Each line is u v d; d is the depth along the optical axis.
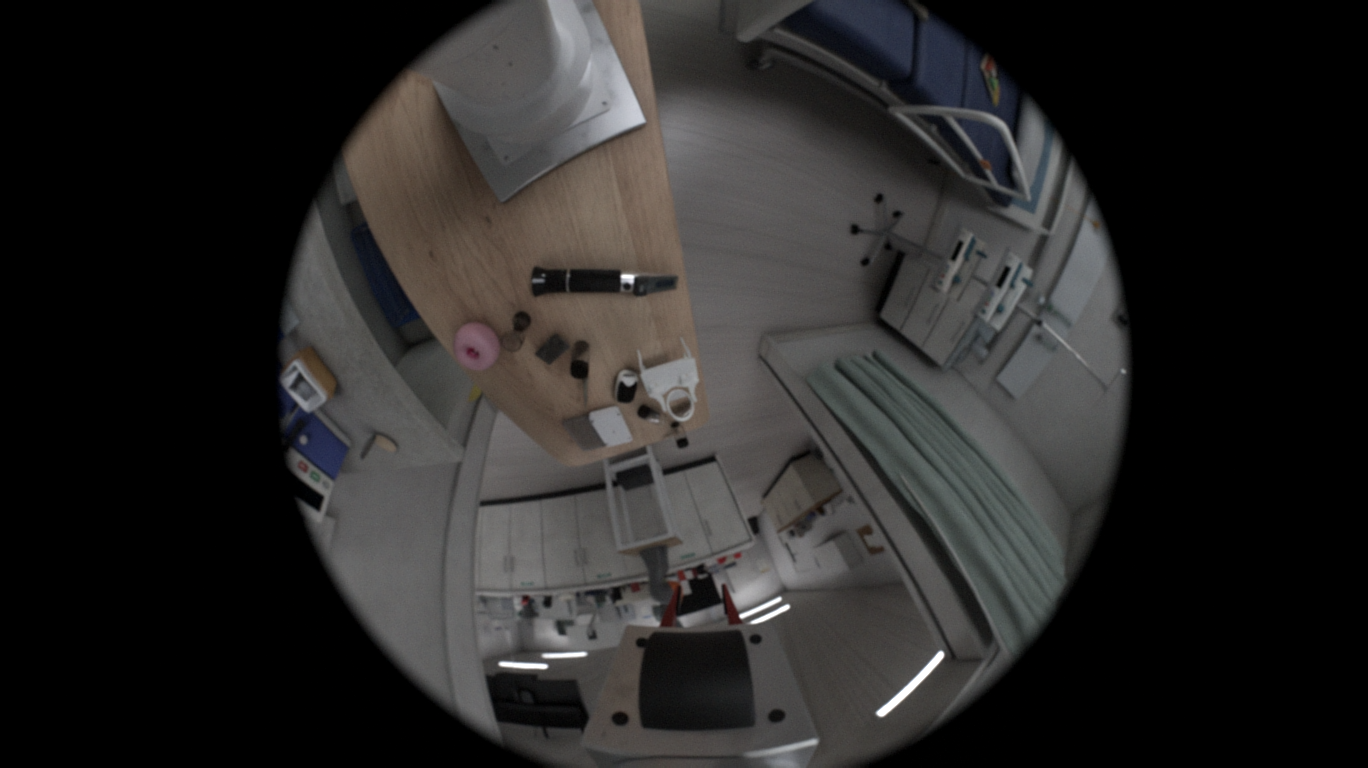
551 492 2.169
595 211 0.240
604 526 1.968
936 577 0.534
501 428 1.411
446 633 0.271
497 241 0.212
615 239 0.272
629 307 0.342
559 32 0.055
